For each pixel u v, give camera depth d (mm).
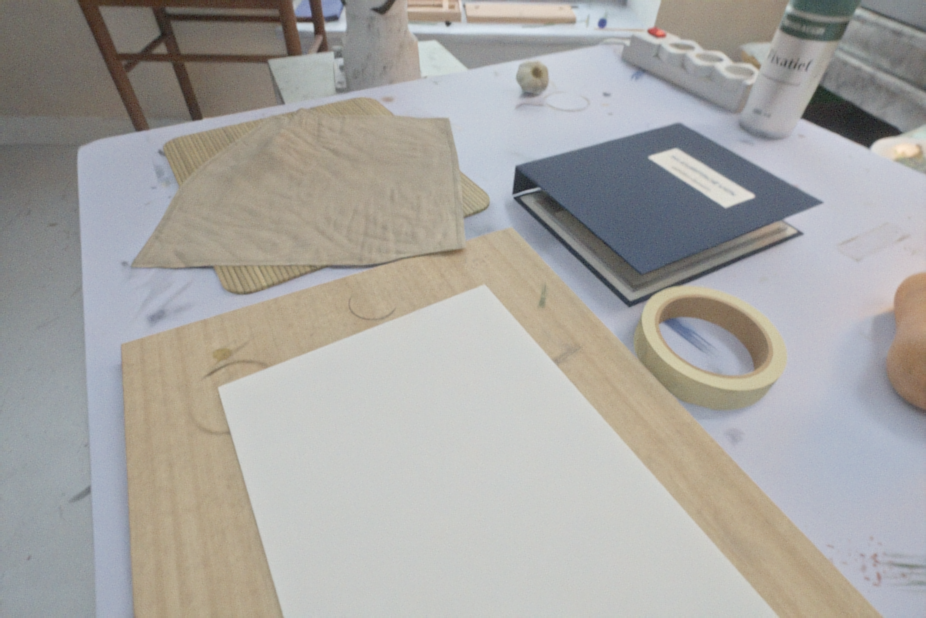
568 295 412
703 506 291
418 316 389
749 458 326
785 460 326
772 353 358
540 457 308
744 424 344
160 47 1806
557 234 486
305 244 460
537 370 355
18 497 1026
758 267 462
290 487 290
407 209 504
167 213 493
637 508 287
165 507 282
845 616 253
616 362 364
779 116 621
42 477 1057
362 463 302
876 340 402
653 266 400
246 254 448
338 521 277
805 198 476
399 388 341
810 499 308
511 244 458
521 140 624
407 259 439
